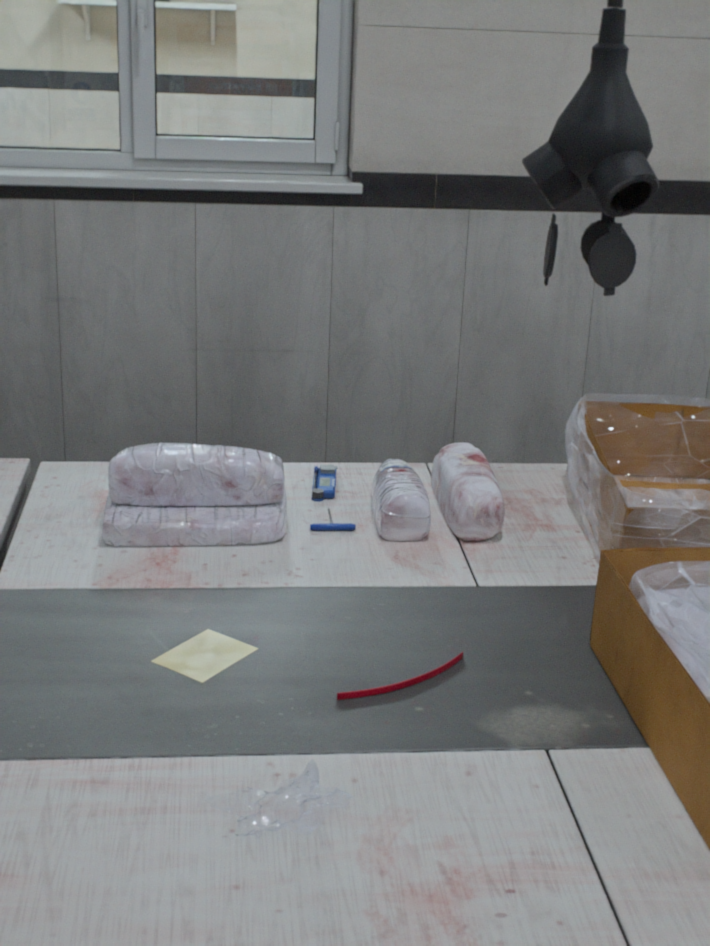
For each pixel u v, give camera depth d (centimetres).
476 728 178.8
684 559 198.6
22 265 374.4
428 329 393.1
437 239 383.4
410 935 139.5
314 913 142.1
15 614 204.8
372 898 144.8
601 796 164.9
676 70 372.4
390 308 389.6
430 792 164.2
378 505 239.2
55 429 393.1
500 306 392.7
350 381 396.6
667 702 168.5
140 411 393.6
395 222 380.4
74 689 184.2
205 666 191.7
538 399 404.7
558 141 114.3
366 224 379.8
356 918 141.6
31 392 388.2
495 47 365.3
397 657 196.7
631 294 395.3
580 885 148.4
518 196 381.1
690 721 160.8
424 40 362.7
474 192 379.4
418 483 241.2
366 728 177.7
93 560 224.6
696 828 159.4
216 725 176.9
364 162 373.2
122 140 376.1
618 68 112.6
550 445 410.7
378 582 220.9
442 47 363.9
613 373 404.0
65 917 140.0
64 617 204.5
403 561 229.3
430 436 405.6
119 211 371.6
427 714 181.7
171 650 195.8
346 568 225.7
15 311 379.0
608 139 112.0
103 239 374.0
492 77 368.2
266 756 170.3
